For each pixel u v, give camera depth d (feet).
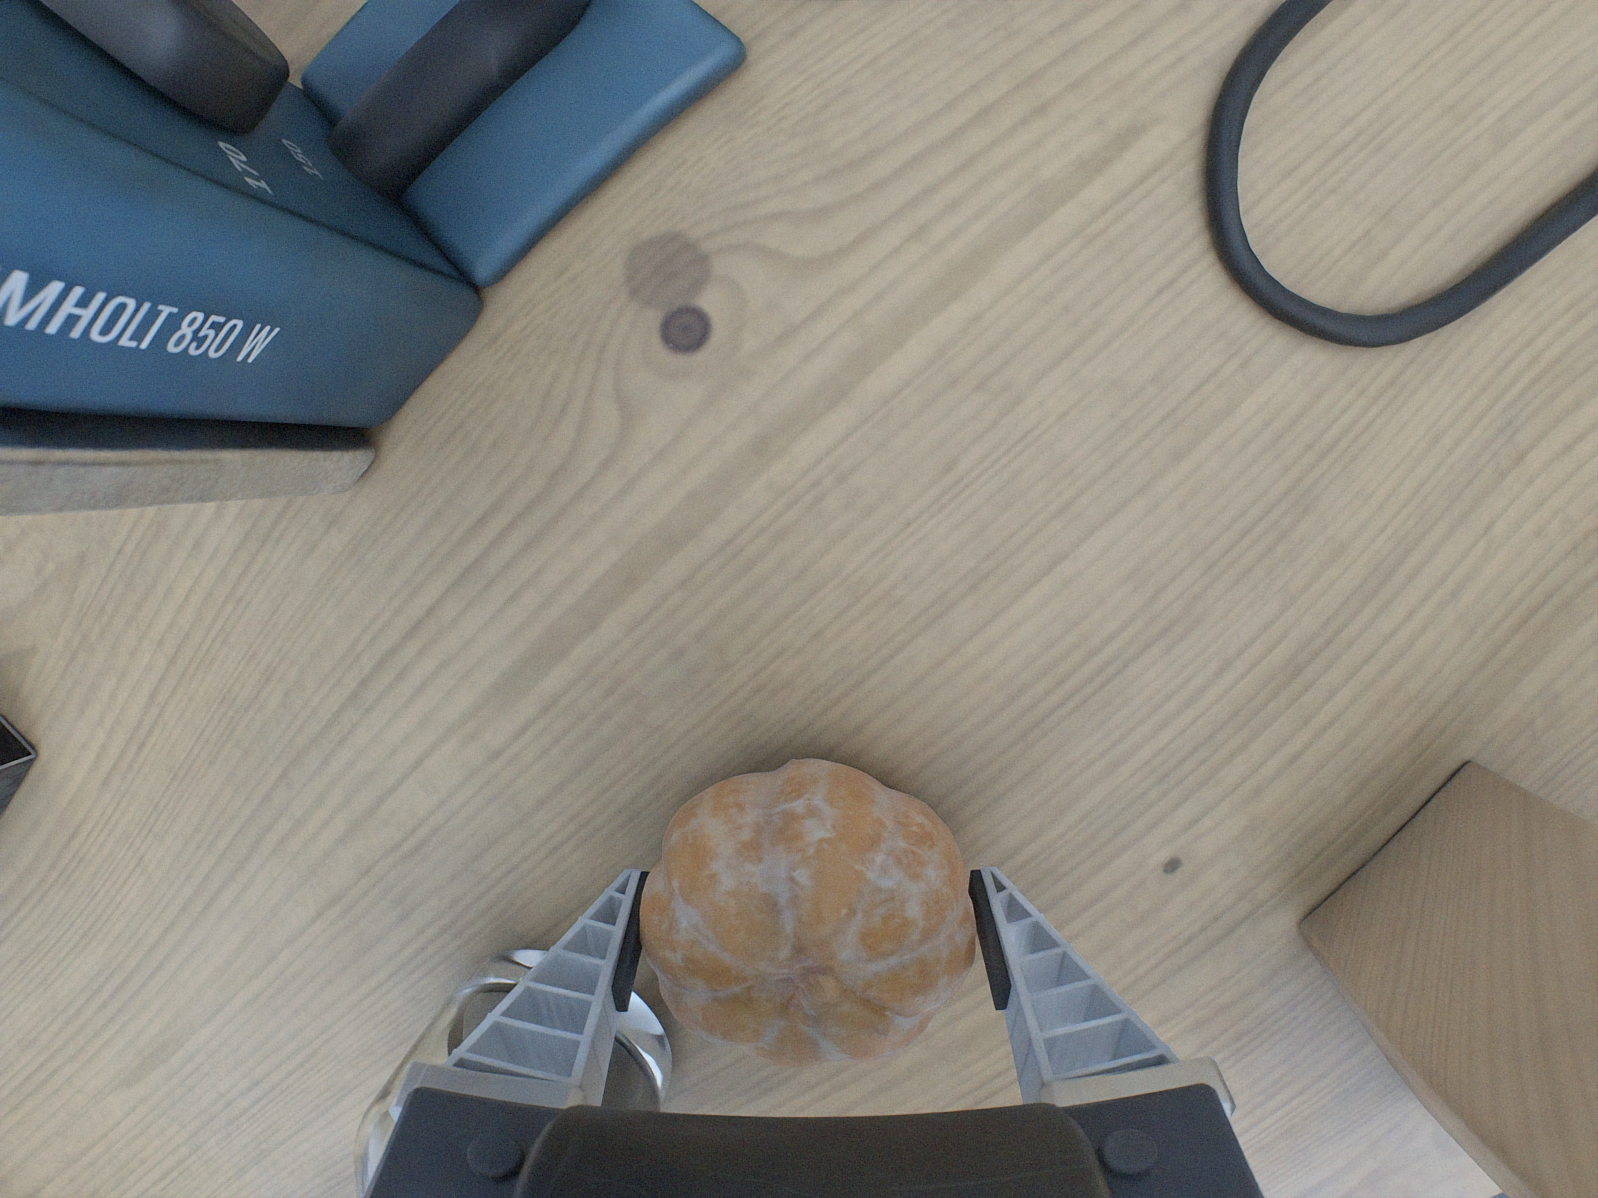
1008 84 0.455
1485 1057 0.336
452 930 0.577
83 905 0.621
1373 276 0.453
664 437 0.507
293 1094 0.635
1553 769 0.495
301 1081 0.630
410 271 0.403
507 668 0.538
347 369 0.415
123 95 0.226
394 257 0.388
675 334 0.496
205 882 0.598
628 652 0.530
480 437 0.515
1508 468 0.464
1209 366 0.475
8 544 0.562
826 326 0.490
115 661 0.570
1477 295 0.427
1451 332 0.453
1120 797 0.523
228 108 0.269
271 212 0.281
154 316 0.254
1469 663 0.489
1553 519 0.466
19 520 0.557
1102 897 0.535
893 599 0.513
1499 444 0.462
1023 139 0.461
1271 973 0.538
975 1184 0.172
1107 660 0.509
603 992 0.396
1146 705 0.512
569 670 0.535
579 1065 0.344
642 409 0.505
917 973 0.413
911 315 0.485
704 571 0.518
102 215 0.203
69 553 0.558
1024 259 0.474
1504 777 0.500
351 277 0.353
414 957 0.586
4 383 0.221
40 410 0.253
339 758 0.561
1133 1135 0.228
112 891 0.614
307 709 0.557
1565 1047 0.318
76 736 0.588
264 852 0.584
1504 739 0.495
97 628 0.567
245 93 0.271
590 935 0.455
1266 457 0.481
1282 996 0.541
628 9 0.431
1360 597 0.489
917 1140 0.194
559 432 0.511
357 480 0.525
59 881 0.619
